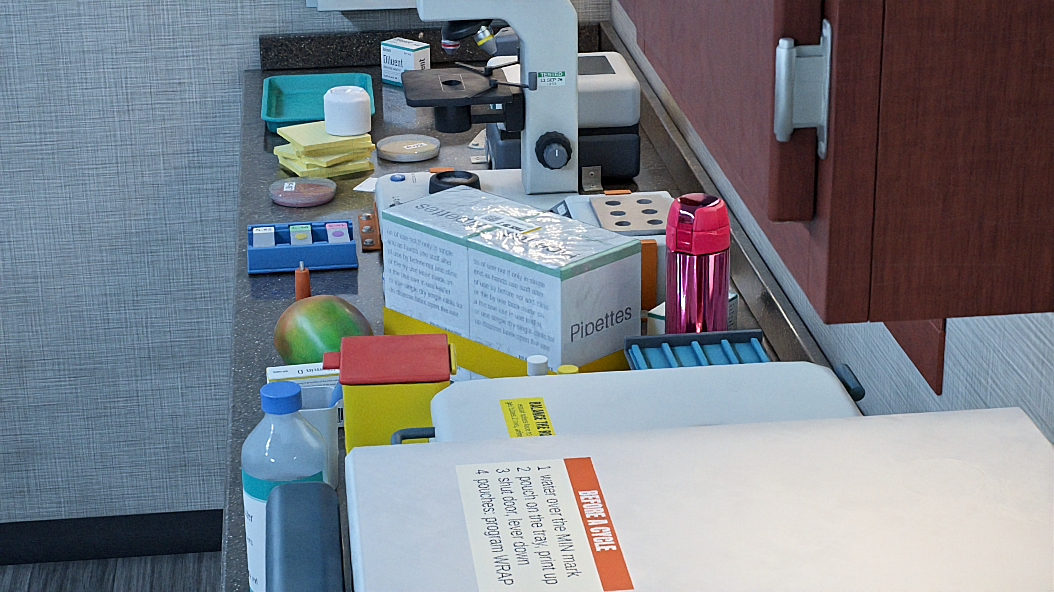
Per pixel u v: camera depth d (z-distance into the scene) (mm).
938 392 1759
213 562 3744
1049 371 1498
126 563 3744
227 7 3432
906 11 817
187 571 3714
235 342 2350
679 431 1336
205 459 3717
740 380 1723
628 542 1196
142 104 3473
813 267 875
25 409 3643
